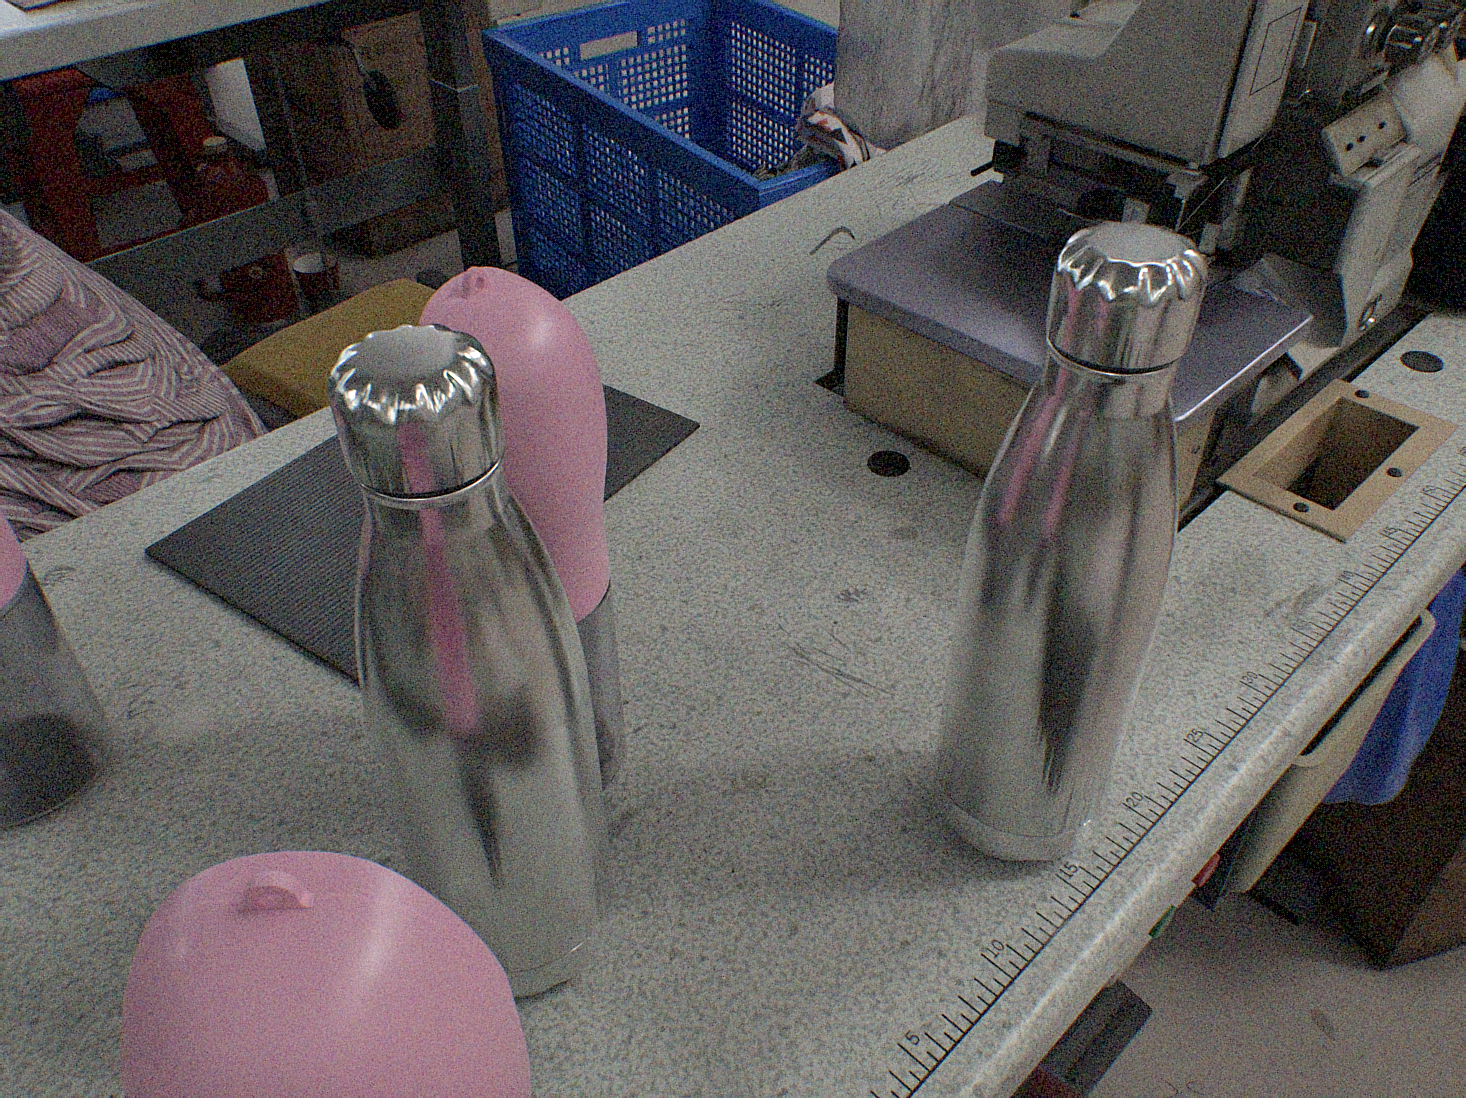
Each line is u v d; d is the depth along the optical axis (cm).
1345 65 65.5
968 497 68.6
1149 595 40.7
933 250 72.1
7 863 50.9
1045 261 70.9
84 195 216.0
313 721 56.5
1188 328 35.6
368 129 238.4
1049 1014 45.6
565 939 43.6
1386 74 68.5
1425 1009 127.0
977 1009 45.5
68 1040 45.0
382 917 22.5
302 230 198.8
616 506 68.3
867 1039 44.6
